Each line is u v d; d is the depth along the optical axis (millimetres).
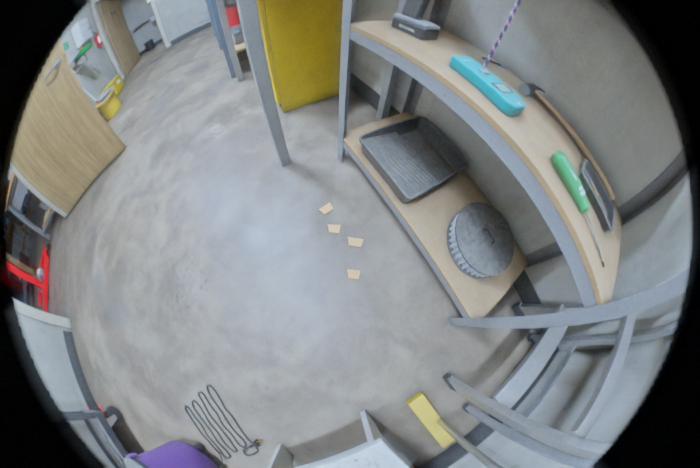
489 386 532
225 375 519
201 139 885
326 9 554
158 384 442
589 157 231
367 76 892
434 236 600
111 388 328
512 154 230
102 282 550
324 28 639
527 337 602
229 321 596
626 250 195
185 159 834
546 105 277
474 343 604
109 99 908
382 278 686
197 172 806
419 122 730
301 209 763
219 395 484
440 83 273
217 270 657
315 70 827
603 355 226
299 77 821
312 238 724
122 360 432
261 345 578
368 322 630
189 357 522
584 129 242
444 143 686
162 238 680
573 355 379
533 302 599
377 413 508
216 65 1229
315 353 583
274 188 790
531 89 270
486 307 524
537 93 281
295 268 682
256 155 849
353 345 599
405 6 290
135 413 322
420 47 306
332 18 606
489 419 361
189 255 667
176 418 393
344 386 545
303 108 977
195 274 643
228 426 434
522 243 588
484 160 604
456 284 549
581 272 172
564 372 355
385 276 689
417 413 484
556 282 477
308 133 907
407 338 613
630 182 154
